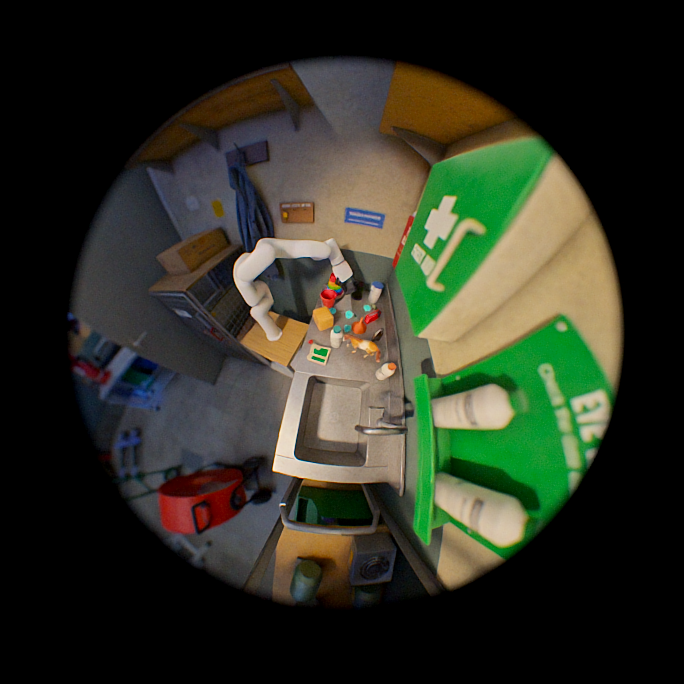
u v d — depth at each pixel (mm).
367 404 584
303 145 278
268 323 732
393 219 566
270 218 588
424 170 322
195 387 1065
